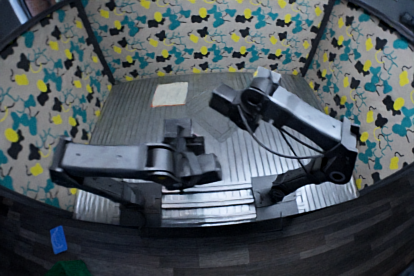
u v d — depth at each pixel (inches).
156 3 26.28
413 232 43.88
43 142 18.75
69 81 24.47
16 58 11.71
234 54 39.68
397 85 16.35
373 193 57.56
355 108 27.06
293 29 32.92
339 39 27.18
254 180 27.09
